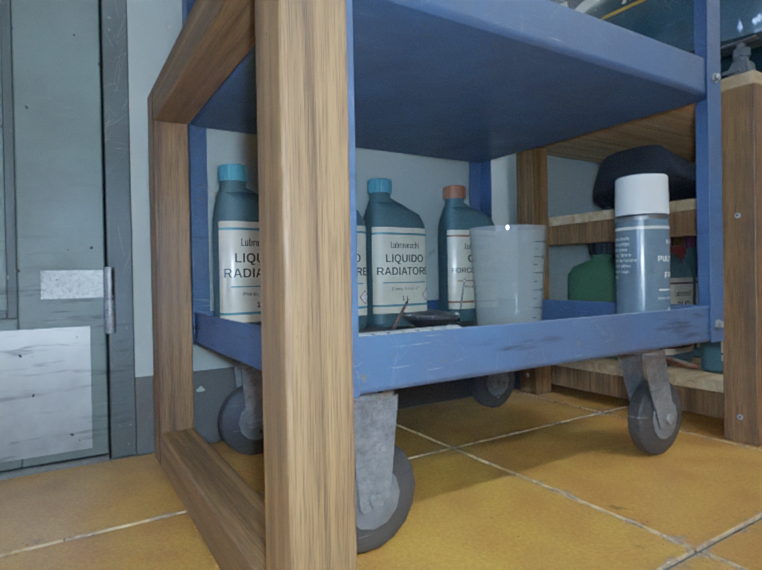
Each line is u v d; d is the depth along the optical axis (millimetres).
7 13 673
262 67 330
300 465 310
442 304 935
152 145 697
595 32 547
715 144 666
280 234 310
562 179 1213
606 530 502
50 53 695
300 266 311
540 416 907
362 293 803
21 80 679
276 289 317
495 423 869
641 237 678
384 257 831
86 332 715
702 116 691
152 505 577
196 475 542
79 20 713
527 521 523
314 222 315
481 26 470
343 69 326
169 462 637
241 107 676
